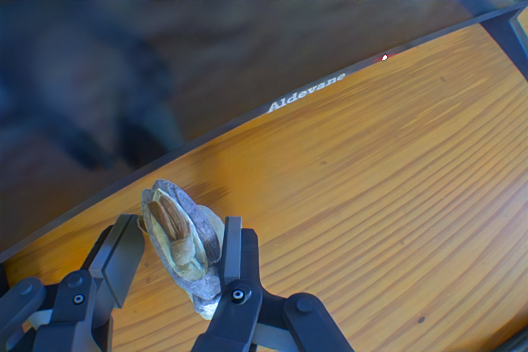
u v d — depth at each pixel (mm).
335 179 192
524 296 167
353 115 206
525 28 248
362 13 94
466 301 168
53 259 172
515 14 199
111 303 90
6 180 69
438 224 184
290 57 100
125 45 59
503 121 209
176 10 58
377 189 190
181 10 59
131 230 111
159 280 171
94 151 87
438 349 159
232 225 113
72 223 180
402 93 212
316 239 181
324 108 207
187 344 160
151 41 62
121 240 100
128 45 59
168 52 69
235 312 75
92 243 177
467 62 225
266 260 177
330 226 183
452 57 226
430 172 194
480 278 172
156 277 172
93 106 69
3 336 55
